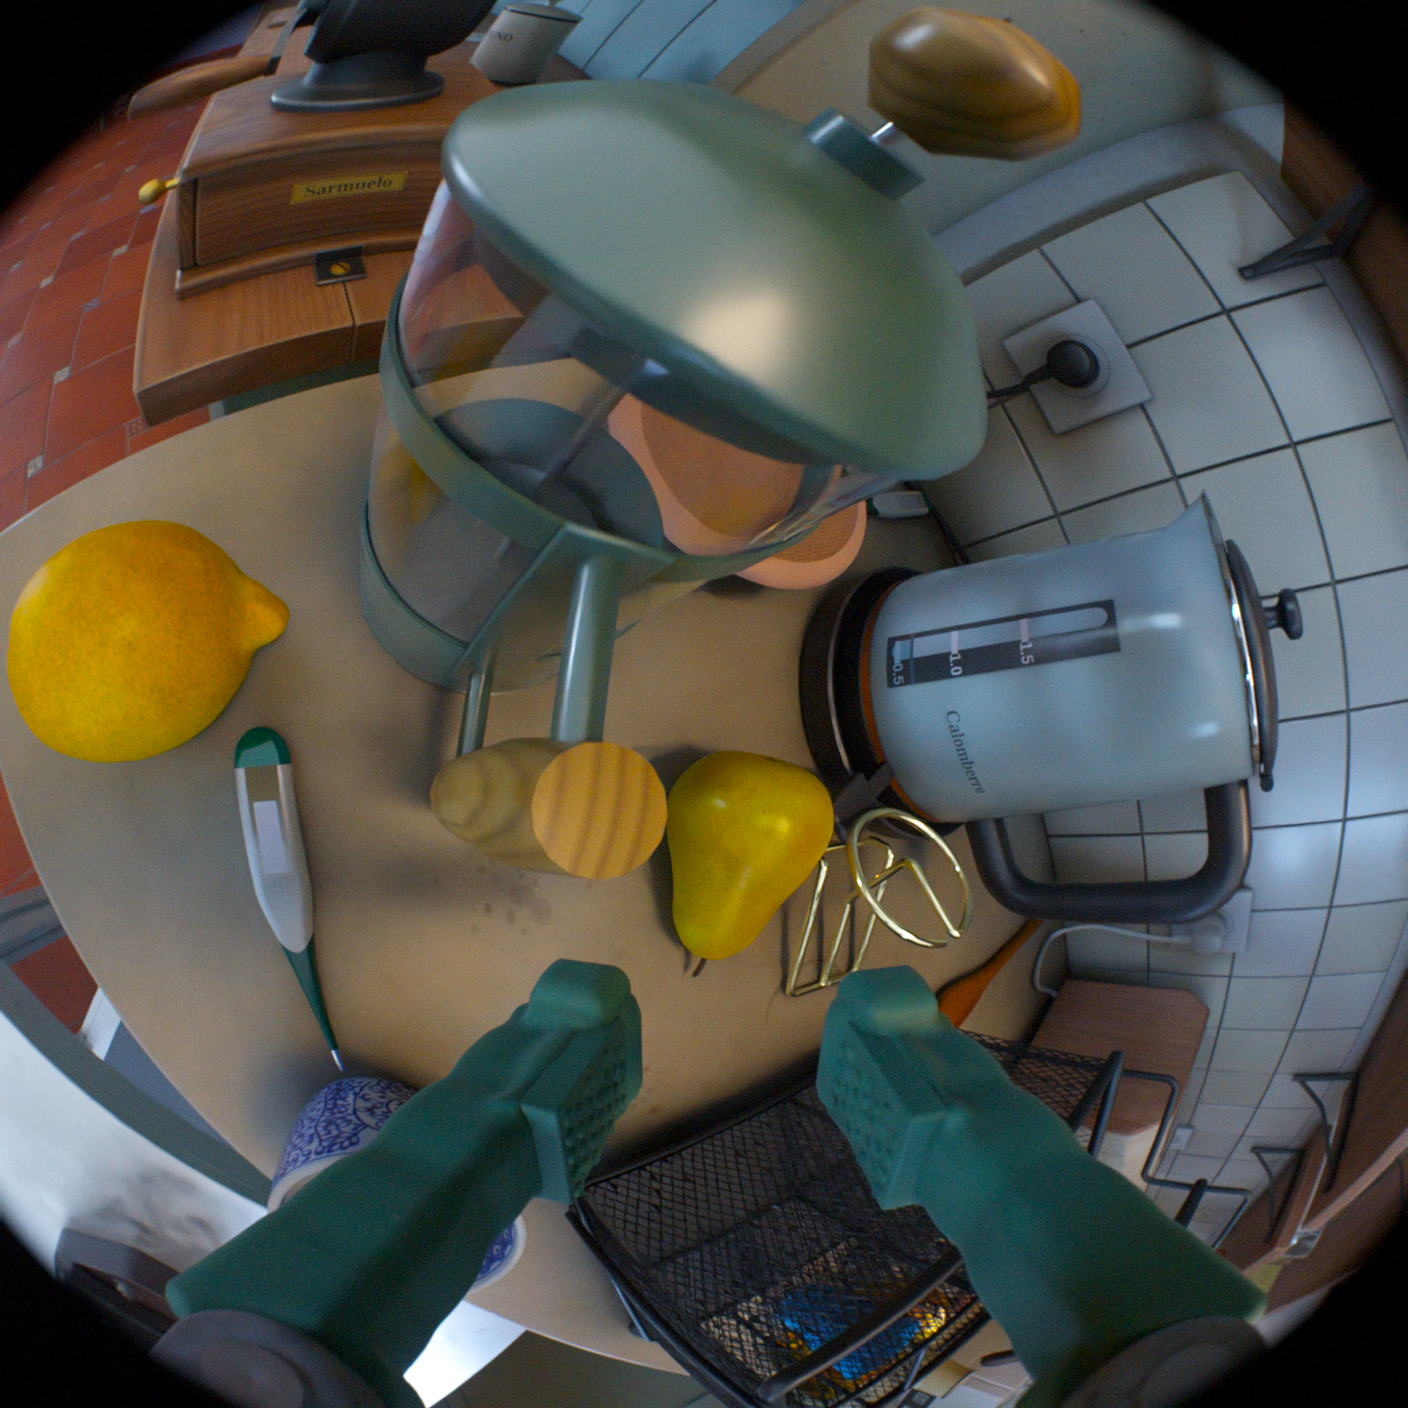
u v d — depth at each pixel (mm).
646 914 223
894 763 259
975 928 366
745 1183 206
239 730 145
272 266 138
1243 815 154
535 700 210
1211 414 202
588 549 77
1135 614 161
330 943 152
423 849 178
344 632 171
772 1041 249
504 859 79
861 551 340
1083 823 417
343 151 95
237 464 146
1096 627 173
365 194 133
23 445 386
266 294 143
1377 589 148
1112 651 167
